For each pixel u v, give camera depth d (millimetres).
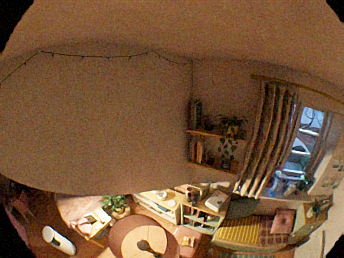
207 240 1242
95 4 89
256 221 1039
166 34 325
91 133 337
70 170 266
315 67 282
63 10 53
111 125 409
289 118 643
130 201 1918
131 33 275
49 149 200
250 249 825
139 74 483
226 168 949
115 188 451
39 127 167
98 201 1370
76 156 289
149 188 692
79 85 267
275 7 86
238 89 834
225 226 1084
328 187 503
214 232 1189
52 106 200
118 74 389
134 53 425
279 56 391
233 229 1020
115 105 410
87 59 263
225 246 997
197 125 976
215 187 1308
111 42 310
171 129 825
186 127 1054
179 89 828
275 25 150
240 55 586
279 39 216
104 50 305
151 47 476
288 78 599
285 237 622
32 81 120
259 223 993
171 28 276
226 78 846
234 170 937
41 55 118
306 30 93
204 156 1134
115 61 360
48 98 183
